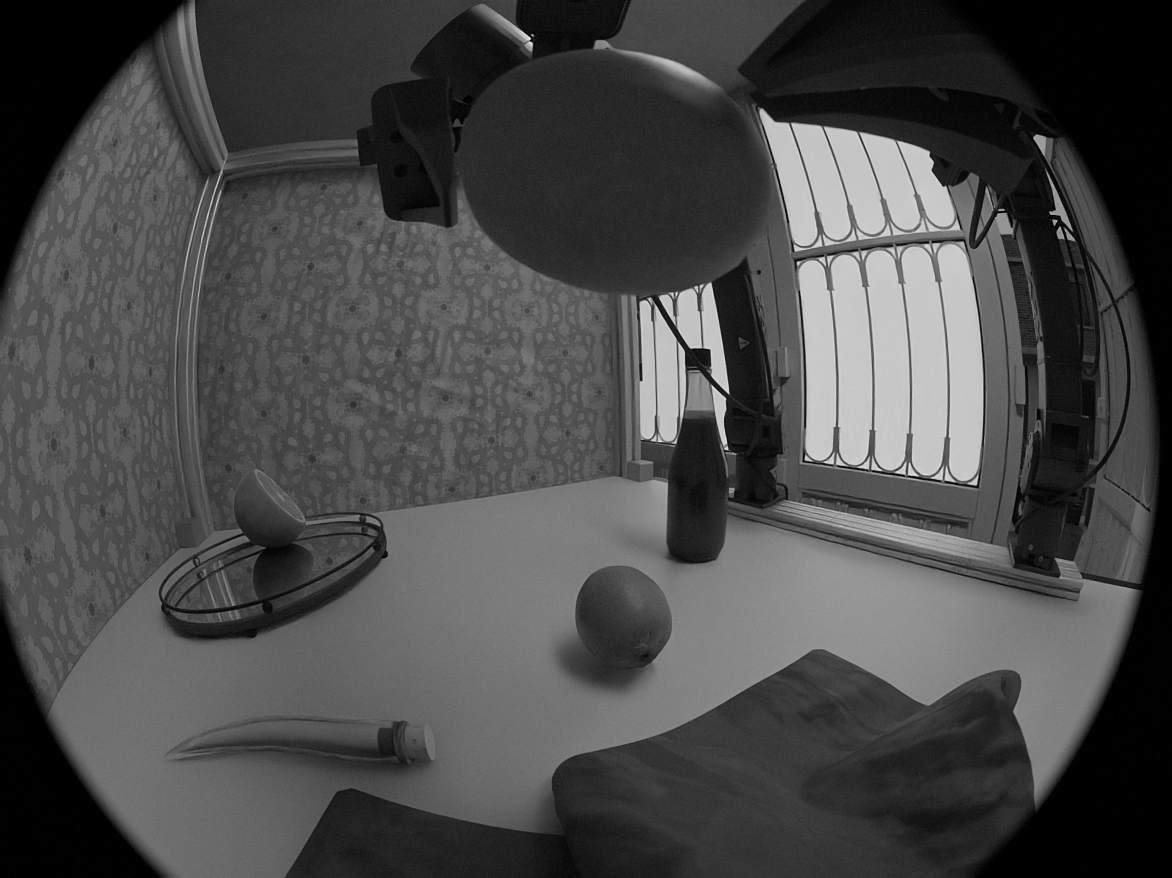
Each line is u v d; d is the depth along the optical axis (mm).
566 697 180
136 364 216
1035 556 123
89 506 120
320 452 486
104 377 150
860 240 777
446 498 599
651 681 189
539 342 655
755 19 485
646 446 1774
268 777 83
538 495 638
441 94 78
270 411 436
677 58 798
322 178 410
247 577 258
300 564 306
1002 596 142
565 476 712
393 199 114
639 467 703
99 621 95
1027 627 91
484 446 625
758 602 260
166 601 169
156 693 87
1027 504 145
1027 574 128
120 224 108
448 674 197
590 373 717
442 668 202
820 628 208
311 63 541
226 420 396
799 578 286
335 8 326
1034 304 109
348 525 436
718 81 891
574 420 709
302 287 436
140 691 77
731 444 475
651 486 671
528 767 129
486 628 251
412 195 115
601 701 176
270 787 78
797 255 987
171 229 227
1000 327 442
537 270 69
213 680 130
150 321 235
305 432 470
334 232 445
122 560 165
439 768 123
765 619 235
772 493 448
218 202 308
